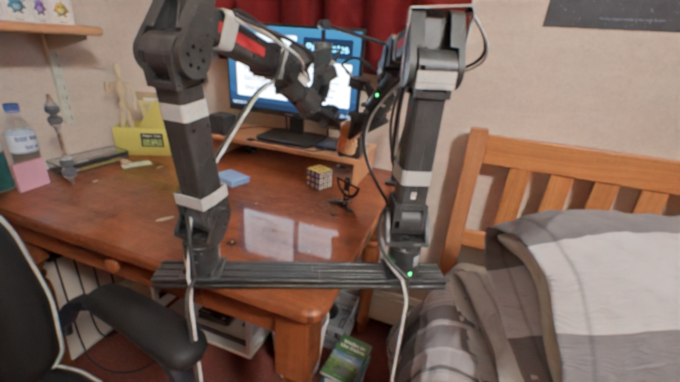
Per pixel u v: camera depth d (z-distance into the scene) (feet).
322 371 3.928
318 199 3.266
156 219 2.724
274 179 3.650
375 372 4.388
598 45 3.185
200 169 1.764
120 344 4.521
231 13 1.678
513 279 2.571
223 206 1.986
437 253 4.528
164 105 1.614
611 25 3.100
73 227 2.539
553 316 1.856
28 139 3.040
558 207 3.588
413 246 2.051
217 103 4.905
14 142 2.986
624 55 3.146
